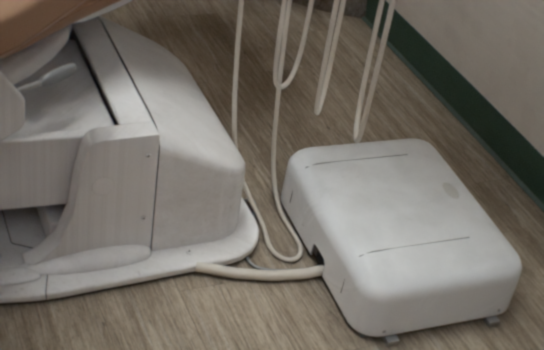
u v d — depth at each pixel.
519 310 1.827
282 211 1.956
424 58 2.508
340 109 2.337
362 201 1.812
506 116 2.217
